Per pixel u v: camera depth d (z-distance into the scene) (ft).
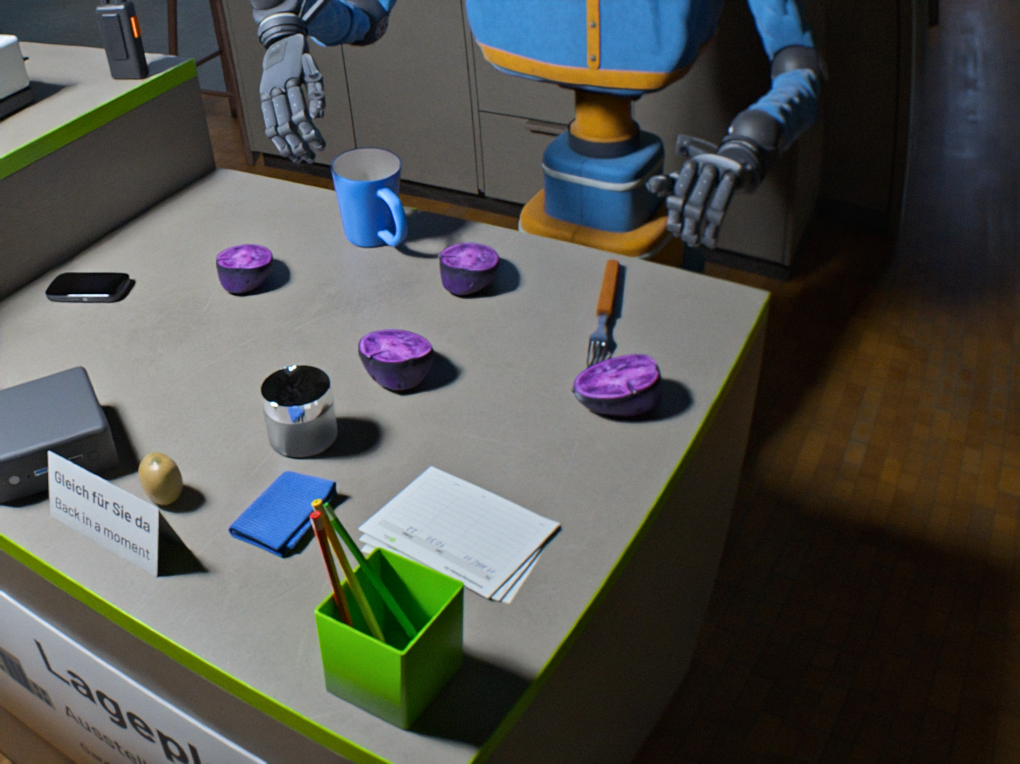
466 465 3.099
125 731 3.422
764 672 4.397
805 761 3.745
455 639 2.341
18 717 4.430
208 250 4.693
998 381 5.396
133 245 4.891
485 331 3.691
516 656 2.409
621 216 5.117
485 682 2.365
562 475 2.946
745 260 7.612
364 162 4.433
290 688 2.510
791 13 3.772
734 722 4.201
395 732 2.305
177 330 4.158
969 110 9.012
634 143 5.108
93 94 5.007
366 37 5.201
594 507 2.792
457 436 3.228
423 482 3.064
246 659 2.631
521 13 4.830
